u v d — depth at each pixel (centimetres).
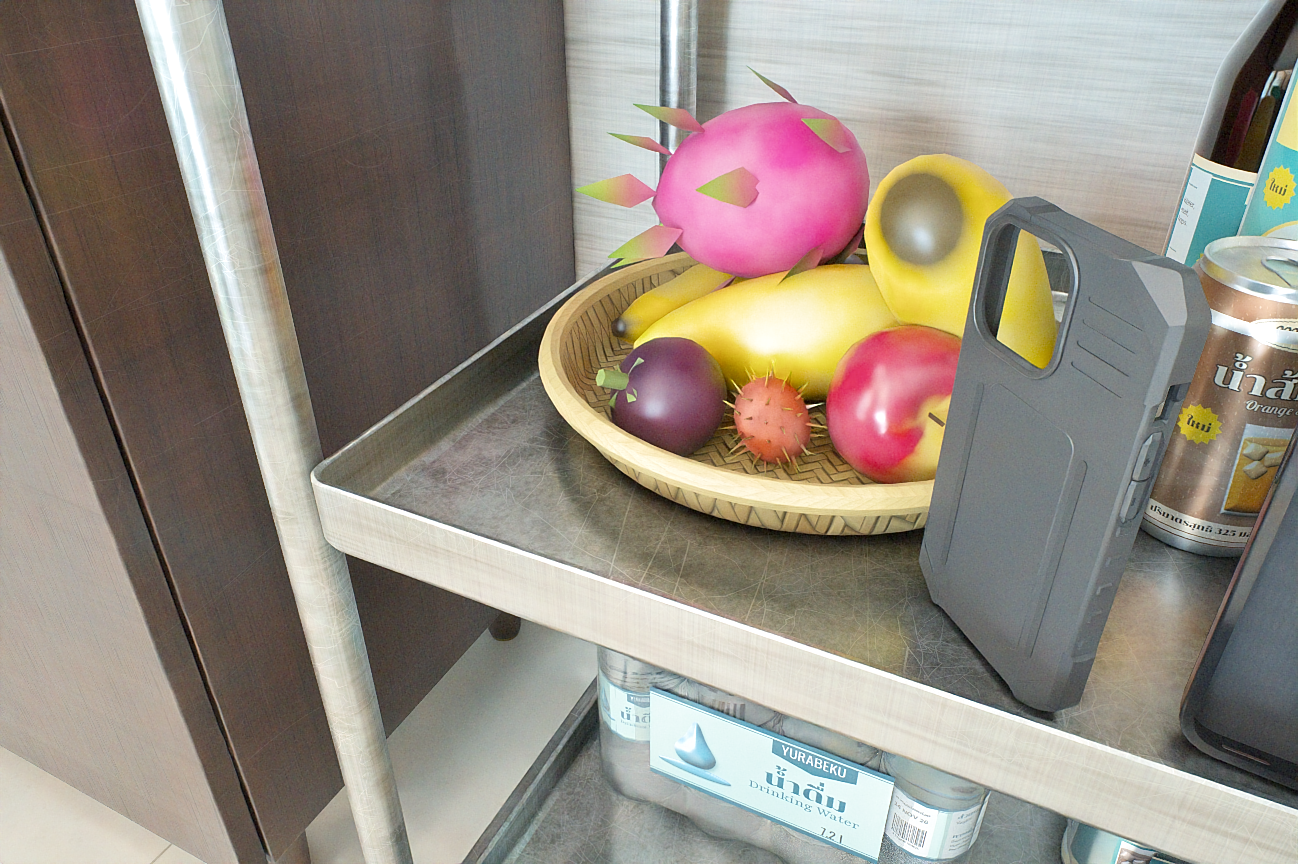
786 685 30.1
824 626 33.9
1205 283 33.6
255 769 57.0
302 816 62.3
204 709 52.2
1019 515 29.2
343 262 53.6
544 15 65.8
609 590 31.7
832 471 41.9
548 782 66.2
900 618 34.3
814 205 42.9
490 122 63.0
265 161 47.0
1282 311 31.6
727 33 63.8
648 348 41.3
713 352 44.3
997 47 56.8
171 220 43.0
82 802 79.8
